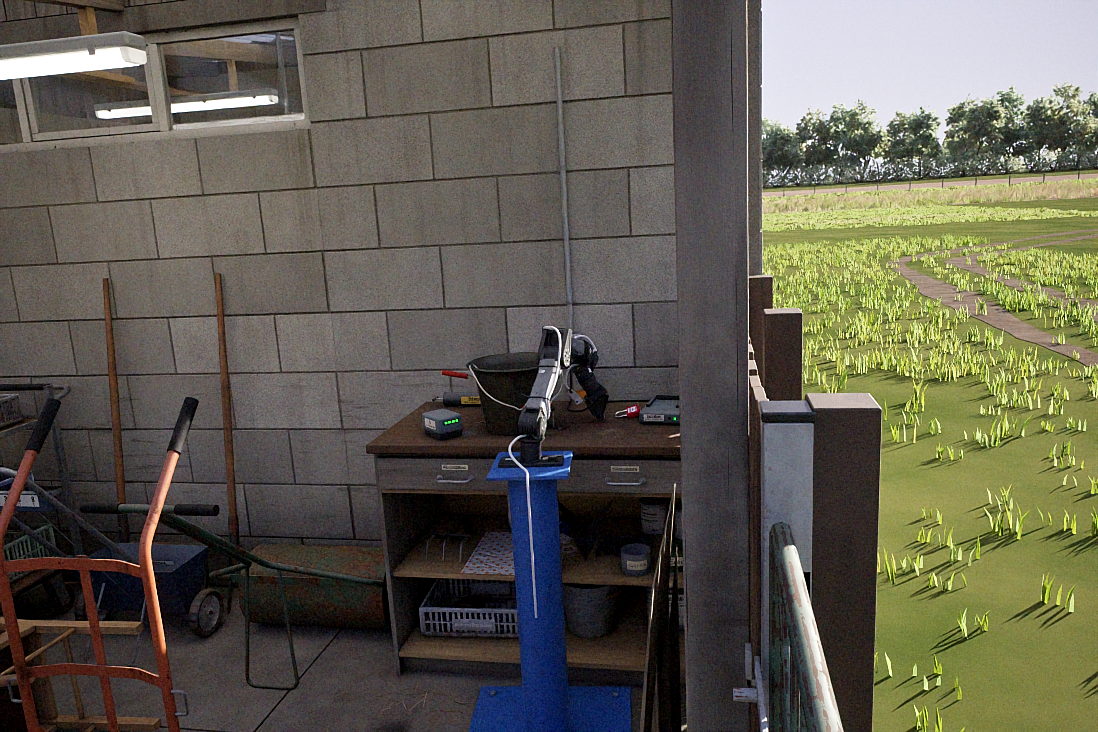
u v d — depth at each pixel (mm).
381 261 3190
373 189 3138
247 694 2816
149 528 1817
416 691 2777
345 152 3126
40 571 3395
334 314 3279
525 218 3044
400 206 3130
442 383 3249
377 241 3176
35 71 2420
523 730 2518
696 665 1256
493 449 2580
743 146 1083
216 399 3469
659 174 2916
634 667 2685
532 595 2321
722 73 1068
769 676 1127
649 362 3067
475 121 3005
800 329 1953
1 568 1891
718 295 1130
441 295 3171
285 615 2789
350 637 3160
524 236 3059
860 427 1072
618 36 2842
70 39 2361
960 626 2943
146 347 3481
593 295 3057
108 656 3120
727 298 1129
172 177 3288
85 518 3739
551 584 2324
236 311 3360
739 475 1179
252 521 3563
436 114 3028
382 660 2983
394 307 3220
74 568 1891
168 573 3078
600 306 3058
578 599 2826
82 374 3573
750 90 2797
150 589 1816
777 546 1007
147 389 3526
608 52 2860
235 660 3040
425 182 3092
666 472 2501
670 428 2661
